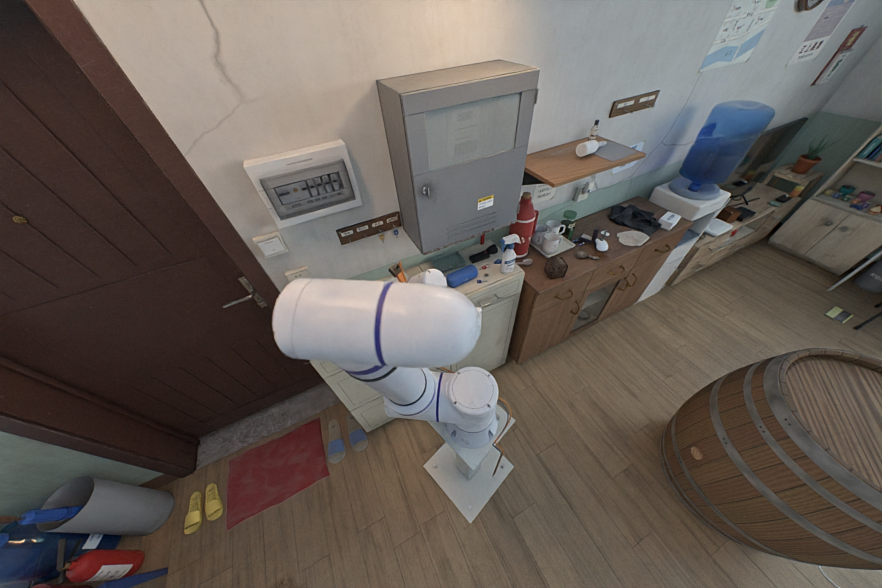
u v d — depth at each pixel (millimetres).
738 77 1639
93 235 954
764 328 2193
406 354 352
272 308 1222
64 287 1011
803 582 1295
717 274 2598
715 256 2425
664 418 1795
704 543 1399
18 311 994
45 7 550
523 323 1685
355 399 1435
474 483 1606
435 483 1626
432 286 382
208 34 668
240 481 1680
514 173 1076
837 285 2344
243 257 1027
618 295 1997
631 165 1721
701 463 1271
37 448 1164
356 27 775
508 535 1458
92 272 1016
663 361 2054
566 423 1806
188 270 1156
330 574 1395
